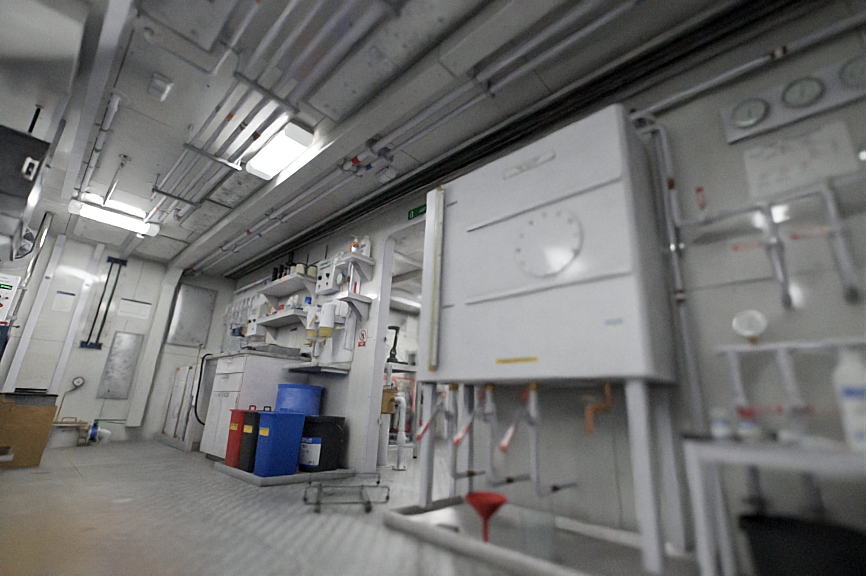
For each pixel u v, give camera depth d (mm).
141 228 3812
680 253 1704
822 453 883
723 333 1534
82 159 2887
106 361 4443
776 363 1405
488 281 1812
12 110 2412
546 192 1710
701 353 1568
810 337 1360
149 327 4807
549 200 1674
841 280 1342
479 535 1585
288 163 2829
